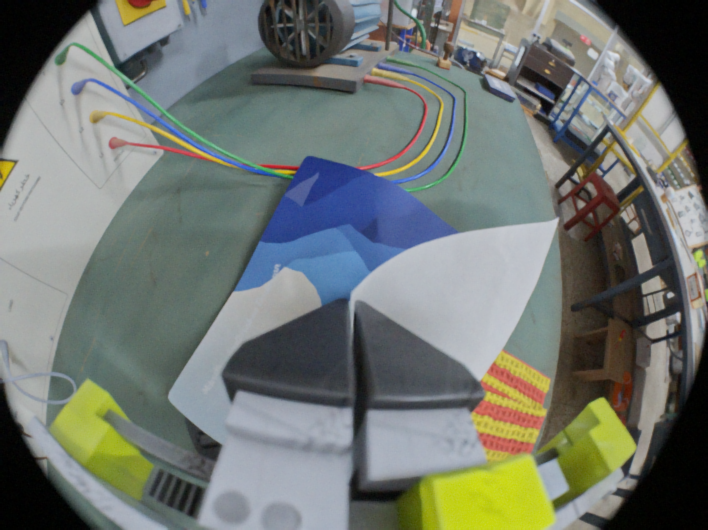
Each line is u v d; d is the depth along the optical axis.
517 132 0.278
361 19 0.220
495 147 0.250
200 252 0.179
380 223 0.157
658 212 0.394
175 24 0.158
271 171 0.192
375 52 0.325
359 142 0.235
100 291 0.160
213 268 0.174
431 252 0.095
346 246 0.153
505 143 0.258
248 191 0.205
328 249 0.153
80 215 0.146
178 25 0.164
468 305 0.104
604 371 0.615
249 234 0.187
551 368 0.143
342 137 0.238
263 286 0.158
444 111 0.277
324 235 0.156
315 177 0.172
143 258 0.176
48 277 0.114
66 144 0.095
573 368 0.868
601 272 1.120
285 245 0.162
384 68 0.307
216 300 0.164
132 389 0.128
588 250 1.190
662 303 0.995
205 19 0.232
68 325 0.140
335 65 0.285
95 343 0.138
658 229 0.399
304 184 0.172
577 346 0.918
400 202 0.165
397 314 0.111
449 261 0.099
